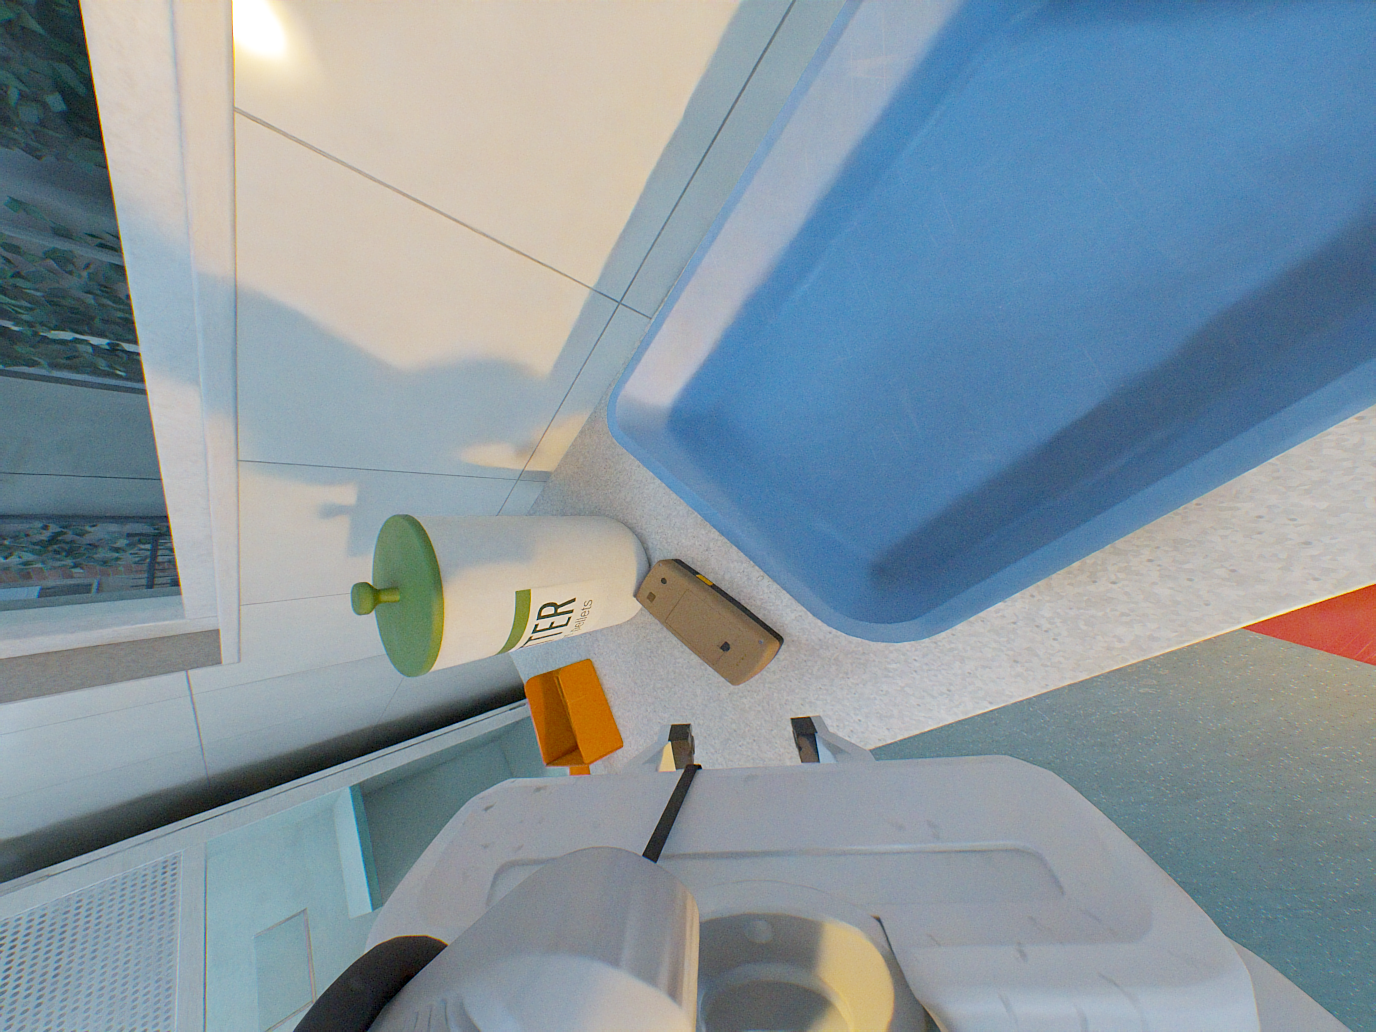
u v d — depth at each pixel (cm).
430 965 6.1
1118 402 20.0
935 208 24.9
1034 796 12.0
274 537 43.7
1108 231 20.1
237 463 35.5
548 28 23.0
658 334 29.0
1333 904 64.6
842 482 29.0
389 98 22.5
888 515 27.1
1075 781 84.2
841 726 29.9
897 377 26.5
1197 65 18.1
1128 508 14.0
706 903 8.8
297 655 64.9
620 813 13.0
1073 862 9.8
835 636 30.0
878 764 14.2
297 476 39.0
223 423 32.3
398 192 25.8
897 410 26.5
